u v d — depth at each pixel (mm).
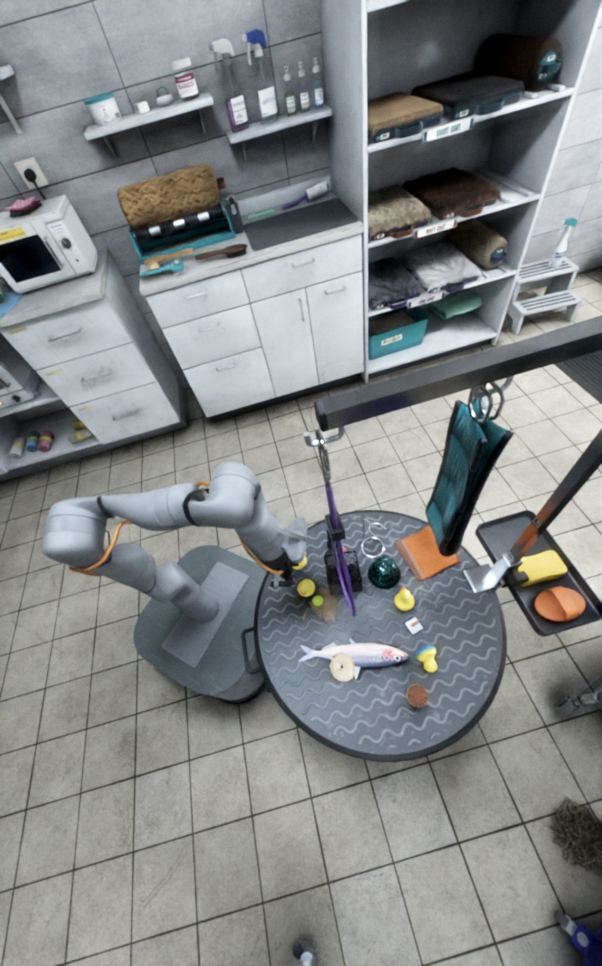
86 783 1295
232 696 1236
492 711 1225
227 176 1683
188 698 1399
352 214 1593
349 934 998
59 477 2211
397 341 2169
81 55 1321
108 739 1363
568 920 923
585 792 1080
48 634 1642
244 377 1985
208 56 1393
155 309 1602
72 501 610
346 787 1175
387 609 857
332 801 1161
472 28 1492
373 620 849
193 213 1593
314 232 1551
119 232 1750
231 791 1216
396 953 966
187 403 2416
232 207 1573
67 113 1420
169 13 1295
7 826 1261
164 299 1579
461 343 2191
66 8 1238
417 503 1717
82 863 1173
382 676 781
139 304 2022
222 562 1365
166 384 2102
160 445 2228
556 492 585
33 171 1492
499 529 986
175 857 1145
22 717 1457
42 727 1424
